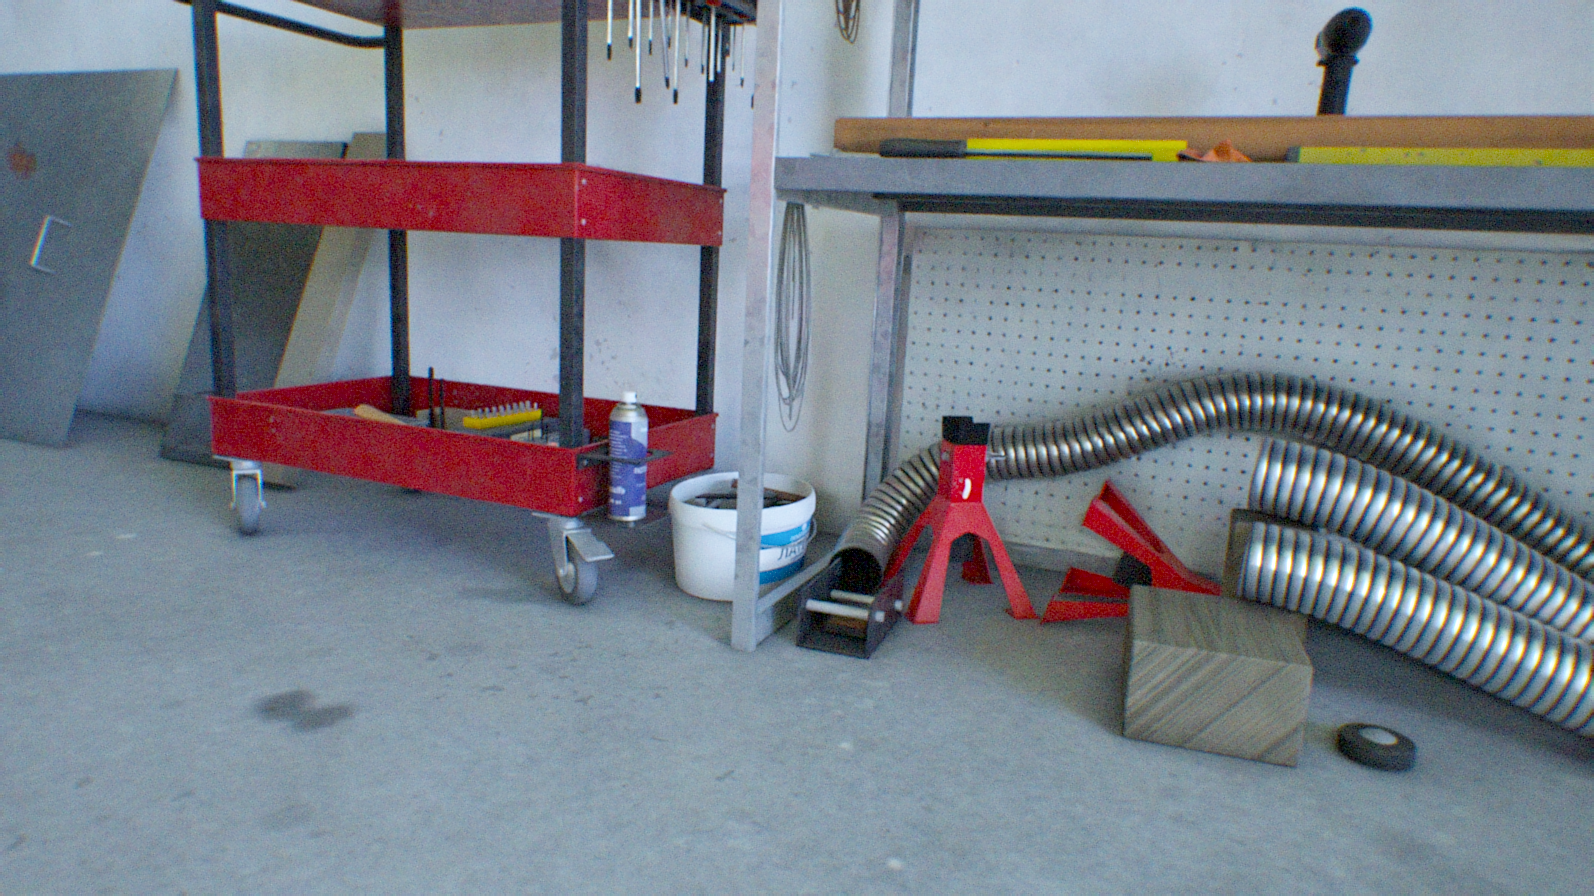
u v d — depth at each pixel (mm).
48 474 2036
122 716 1064
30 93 2585
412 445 1517
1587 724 1097
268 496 1957
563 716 1115
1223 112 1538
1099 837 933
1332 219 1400
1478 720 1228
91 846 842
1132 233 1615
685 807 947
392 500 1975
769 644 1350
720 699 1178
